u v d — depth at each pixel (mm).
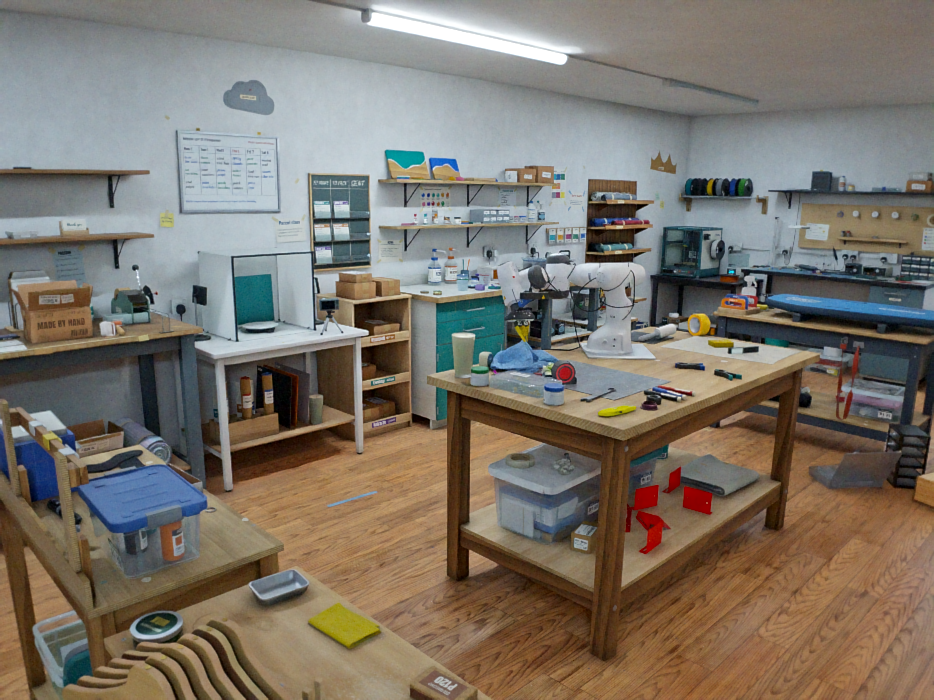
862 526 3422
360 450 4345
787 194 6940
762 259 7222
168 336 3367
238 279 4218
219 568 1452
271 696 984
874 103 6099
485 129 5501
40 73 3371
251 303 4295
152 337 3314
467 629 2599
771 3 3086
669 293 7822
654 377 2773
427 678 1140
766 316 4618
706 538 2845
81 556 1295
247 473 4031
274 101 4257
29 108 3366
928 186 5886
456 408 2769
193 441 3581
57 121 3463
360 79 4648
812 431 4847
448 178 5229
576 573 2515
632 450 2322
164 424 4118
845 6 3078
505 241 5866
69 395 3724
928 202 6067
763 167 7068
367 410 4656
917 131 6040
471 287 5023
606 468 2292
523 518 2770
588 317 5878
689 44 3993
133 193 3782
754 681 2308
